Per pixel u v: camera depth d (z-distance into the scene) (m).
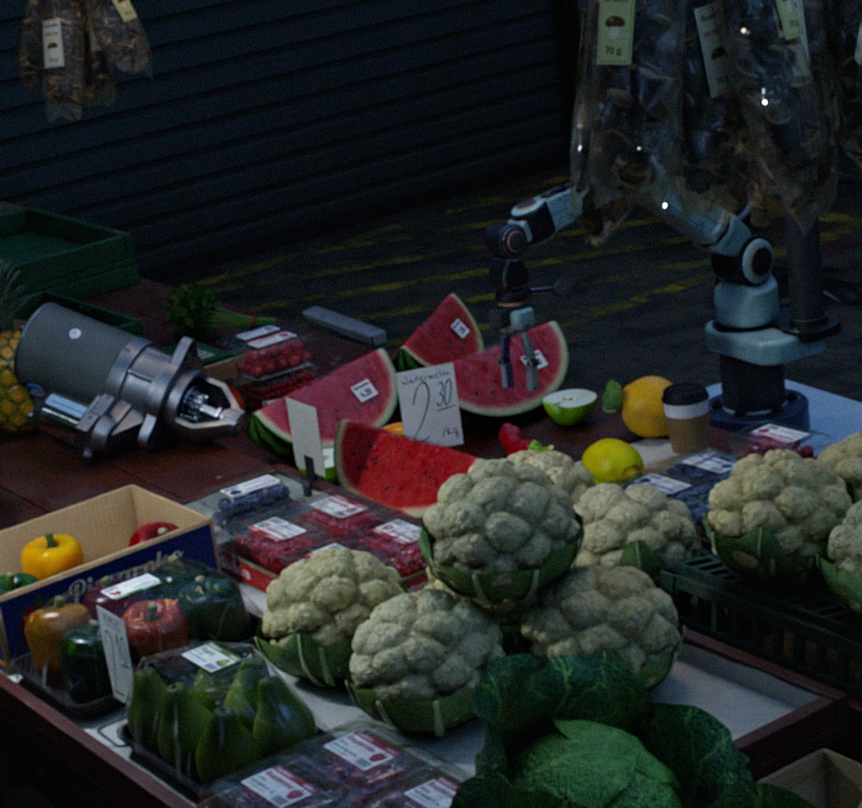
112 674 2.299
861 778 2.008
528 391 3.211
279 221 8.006
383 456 2.896
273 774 2.038
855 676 2.364
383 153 8.219
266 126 7.894
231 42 7.741
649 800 1.697
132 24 3.563
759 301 3.285
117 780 2.159
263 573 2.594
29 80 3.627
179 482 2.975
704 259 7.080
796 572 2.265
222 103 7.768
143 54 3.663
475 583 2.159
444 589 2.302
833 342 6.067
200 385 3.148
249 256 7.933
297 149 7.991
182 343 3.076
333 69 8.030
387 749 2.057
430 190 8.356
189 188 7.764
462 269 7.356
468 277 7.245
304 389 3.149
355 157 8.148
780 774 2.013
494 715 1.735
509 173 8.565
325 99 8.025
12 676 2.472
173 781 2.174
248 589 2.628
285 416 3.096
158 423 3.074
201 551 2.600
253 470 2.983
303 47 7.946
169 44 7.622
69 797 3.901
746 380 3.326
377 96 8.152
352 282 7.382
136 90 7.558
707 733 1.780
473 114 8.430
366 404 3.204
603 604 2.157
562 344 3.296
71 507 2.704
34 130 7.362
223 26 7.709
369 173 8.199
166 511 2.690
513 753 1.797
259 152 7.898
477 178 8.478
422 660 2.133
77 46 3.562
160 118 7.634
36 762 2.380
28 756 2.397
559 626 2.158
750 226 7.409
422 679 2.139
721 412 3.370
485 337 6.551
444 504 2.206
